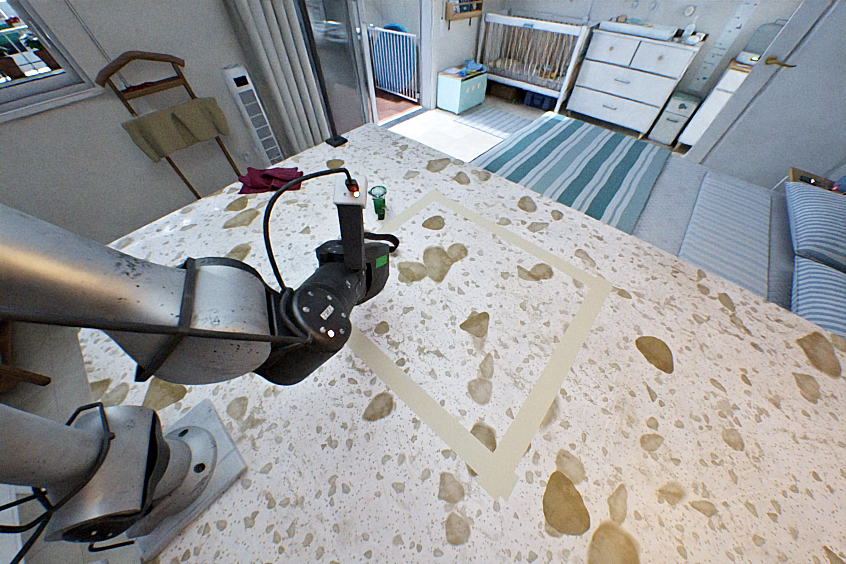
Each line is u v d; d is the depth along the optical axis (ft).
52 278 0.332
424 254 1.948
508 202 2.332
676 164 4.874
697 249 3.412
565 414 1.284
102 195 5.203
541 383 1.378
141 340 0.422
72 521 0.670
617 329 1.567
